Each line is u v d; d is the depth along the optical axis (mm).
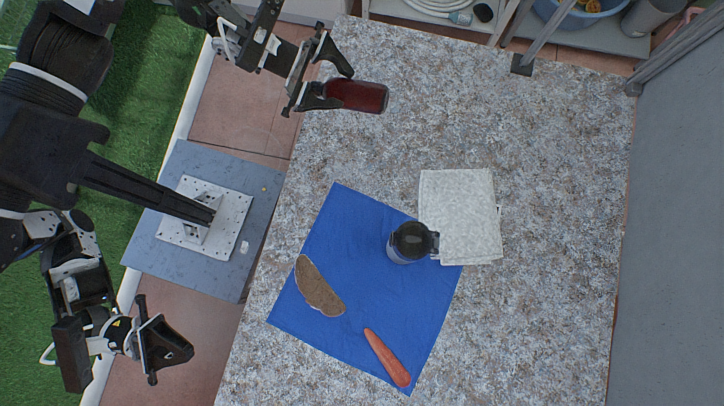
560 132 1060
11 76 541
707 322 702
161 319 617
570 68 1106
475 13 1751
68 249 688
